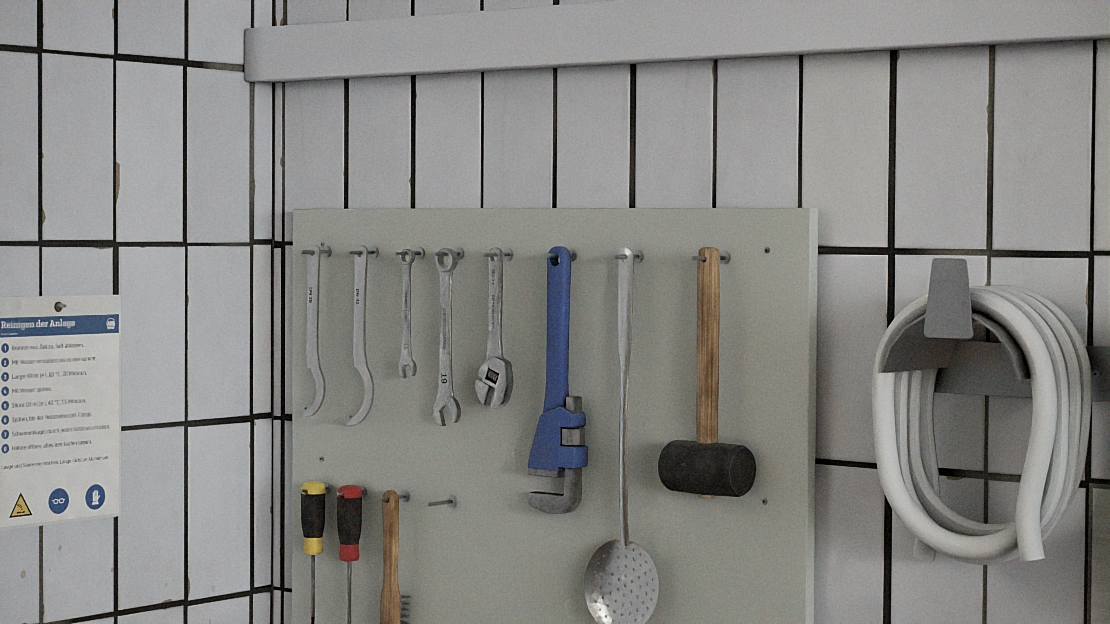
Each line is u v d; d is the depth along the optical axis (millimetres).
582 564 2841
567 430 2798
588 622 2837
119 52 2995
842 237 2623
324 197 3157
